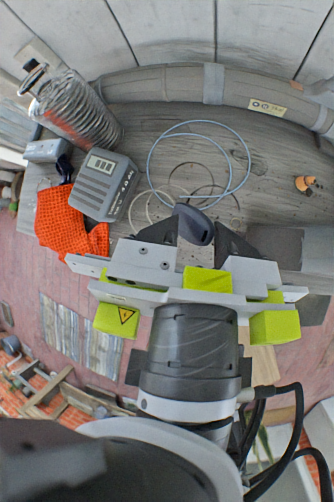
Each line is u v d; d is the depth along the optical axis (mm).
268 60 174
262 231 230
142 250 113
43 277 1354
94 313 1253
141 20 132
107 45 198
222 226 165
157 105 292
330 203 233
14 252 1445
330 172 228
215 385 57
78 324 1288
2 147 853
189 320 81
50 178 349
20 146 956
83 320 1271
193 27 143
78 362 1331
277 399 960
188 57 234
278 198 258
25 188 370
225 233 151
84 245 301
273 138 252
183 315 85
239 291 99
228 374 64
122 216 314
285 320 83
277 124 247
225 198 277
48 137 315
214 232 156
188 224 175
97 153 236
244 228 273
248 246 135
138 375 74
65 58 212
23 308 1469
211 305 85
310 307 918
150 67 187
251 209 269
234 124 265
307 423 687
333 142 179
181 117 284
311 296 917
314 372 883
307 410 847
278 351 980
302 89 135
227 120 267
